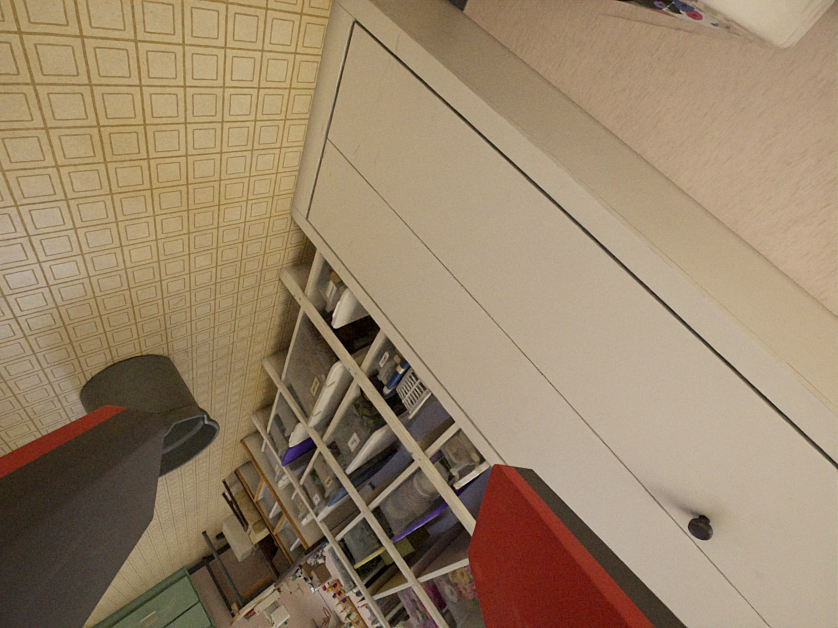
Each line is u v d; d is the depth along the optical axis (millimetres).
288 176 1171
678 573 756
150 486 65
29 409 1215
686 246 663
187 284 1239
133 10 683
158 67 767
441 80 756
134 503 60
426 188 872
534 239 736
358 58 881
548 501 64
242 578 4655
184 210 1037
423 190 880
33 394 1180
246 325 1609
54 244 894
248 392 2078
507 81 828
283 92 965
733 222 799
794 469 572
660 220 688
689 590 752
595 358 731
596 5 837
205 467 2488
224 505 3434
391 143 898
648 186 768
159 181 937
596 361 731
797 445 560
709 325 585
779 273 756
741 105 735
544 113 794
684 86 782
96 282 1033
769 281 711
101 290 1060
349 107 950
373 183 981
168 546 3298
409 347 1095
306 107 1036
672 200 773
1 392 1103
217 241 1186
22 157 740
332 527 2413
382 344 1251
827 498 556
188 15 736
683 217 740
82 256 956
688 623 777
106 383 1261
